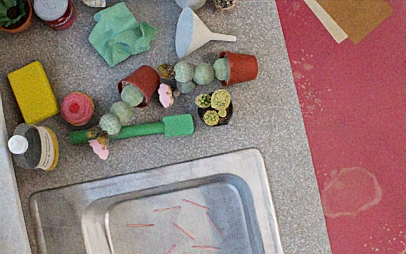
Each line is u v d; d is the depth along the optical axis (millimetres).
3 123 1076
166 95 1204
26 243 1056
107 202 1337
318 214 1230
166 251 1394
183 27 1251
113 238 1396
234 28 1258
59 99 1249
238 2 1262
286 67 1252
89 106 1213
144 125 1208
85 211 1233
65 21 1214
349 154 2138
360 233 2118
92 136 1137
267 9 1261
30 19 1206
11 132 1244
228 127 1244
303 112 2149
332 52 2165
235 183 1356
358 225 2120
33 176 1237
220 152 1240
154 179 1234
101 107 1247
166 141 1242
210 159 1235
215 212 1400
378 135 2143
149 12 1261
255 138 1242
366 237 2116
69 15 1210
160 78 1251
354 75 2158
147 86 1188
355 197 2127
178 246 1395
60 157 1240
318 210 1231
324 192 2129
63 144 1242
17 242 1047
